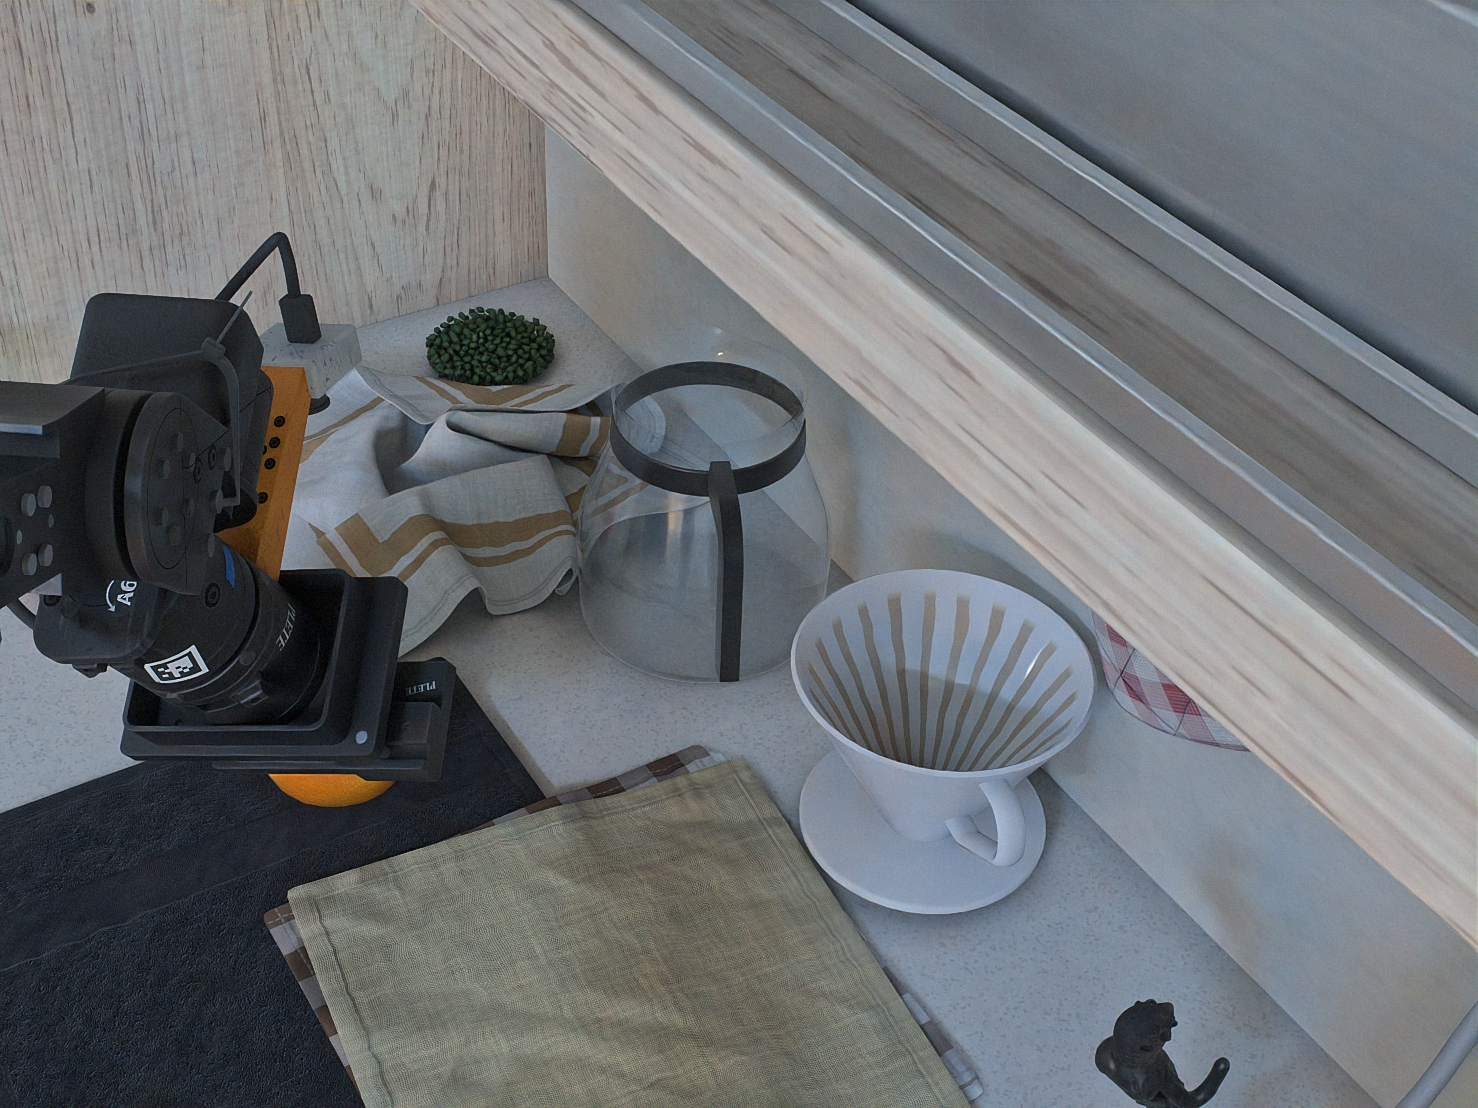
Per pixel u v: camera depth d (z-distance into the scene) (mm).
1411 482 166
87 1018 700
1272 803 696
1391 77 164
